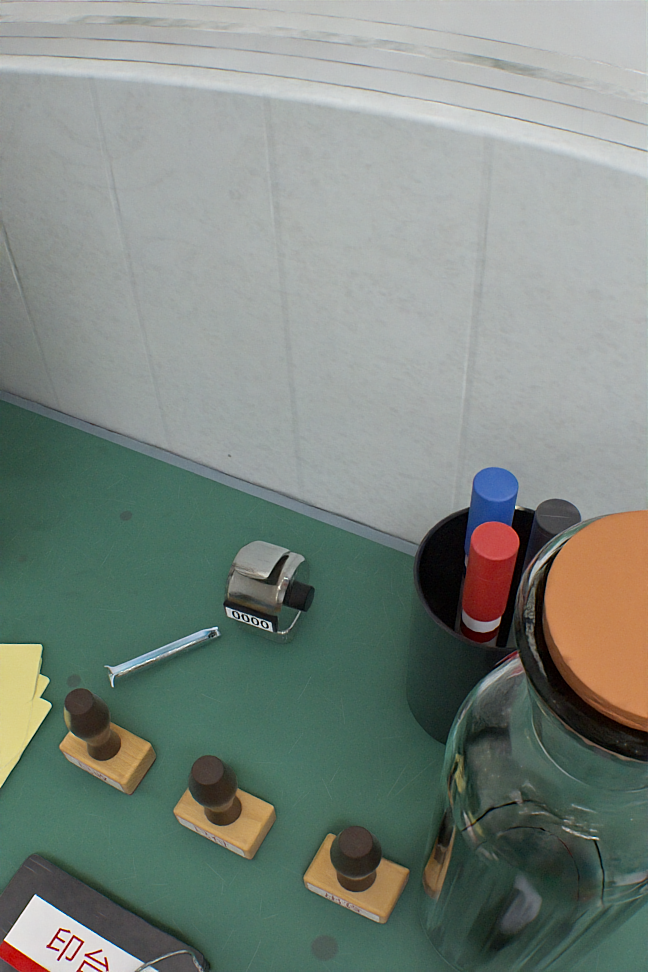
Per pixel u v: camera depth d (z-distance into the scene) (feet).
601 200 1.020
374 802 1.359
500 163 1.053
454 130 1.050
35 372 1.963
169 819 1.354
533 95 1.007
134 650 1.565
